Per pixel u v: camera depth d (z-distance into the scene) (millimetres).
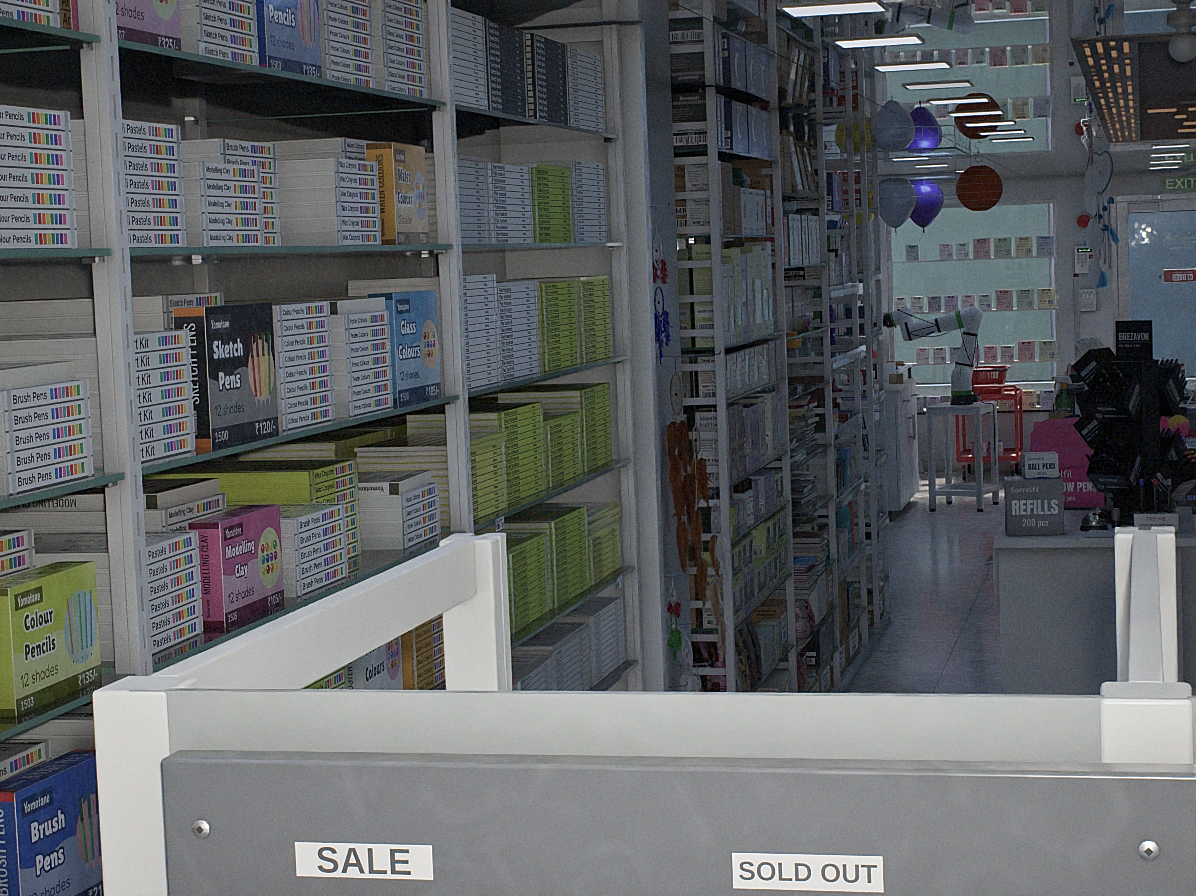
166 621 2543
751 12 4542
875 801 739
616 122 4647
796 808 745
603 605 4594
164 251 2479
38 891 2226
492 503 3784
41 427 2234
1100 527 6861
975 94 7327
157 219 2532
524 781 766
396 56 3337
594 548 4479
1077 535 6787
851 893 743
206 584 2682
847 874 743
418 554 3321
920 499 15728
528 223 4076
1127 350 7069
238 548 2723
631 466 4703
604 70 4644
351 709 801
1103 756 740
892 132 9572
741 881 751
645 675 4769
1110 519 7031
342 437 3755
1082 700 741
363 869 783
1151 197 17055
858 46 5378
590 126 4517
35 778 2247
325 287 4207
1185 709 733
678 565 6466
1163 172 17018
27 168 2227
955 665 9491
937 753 754
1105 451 6992
